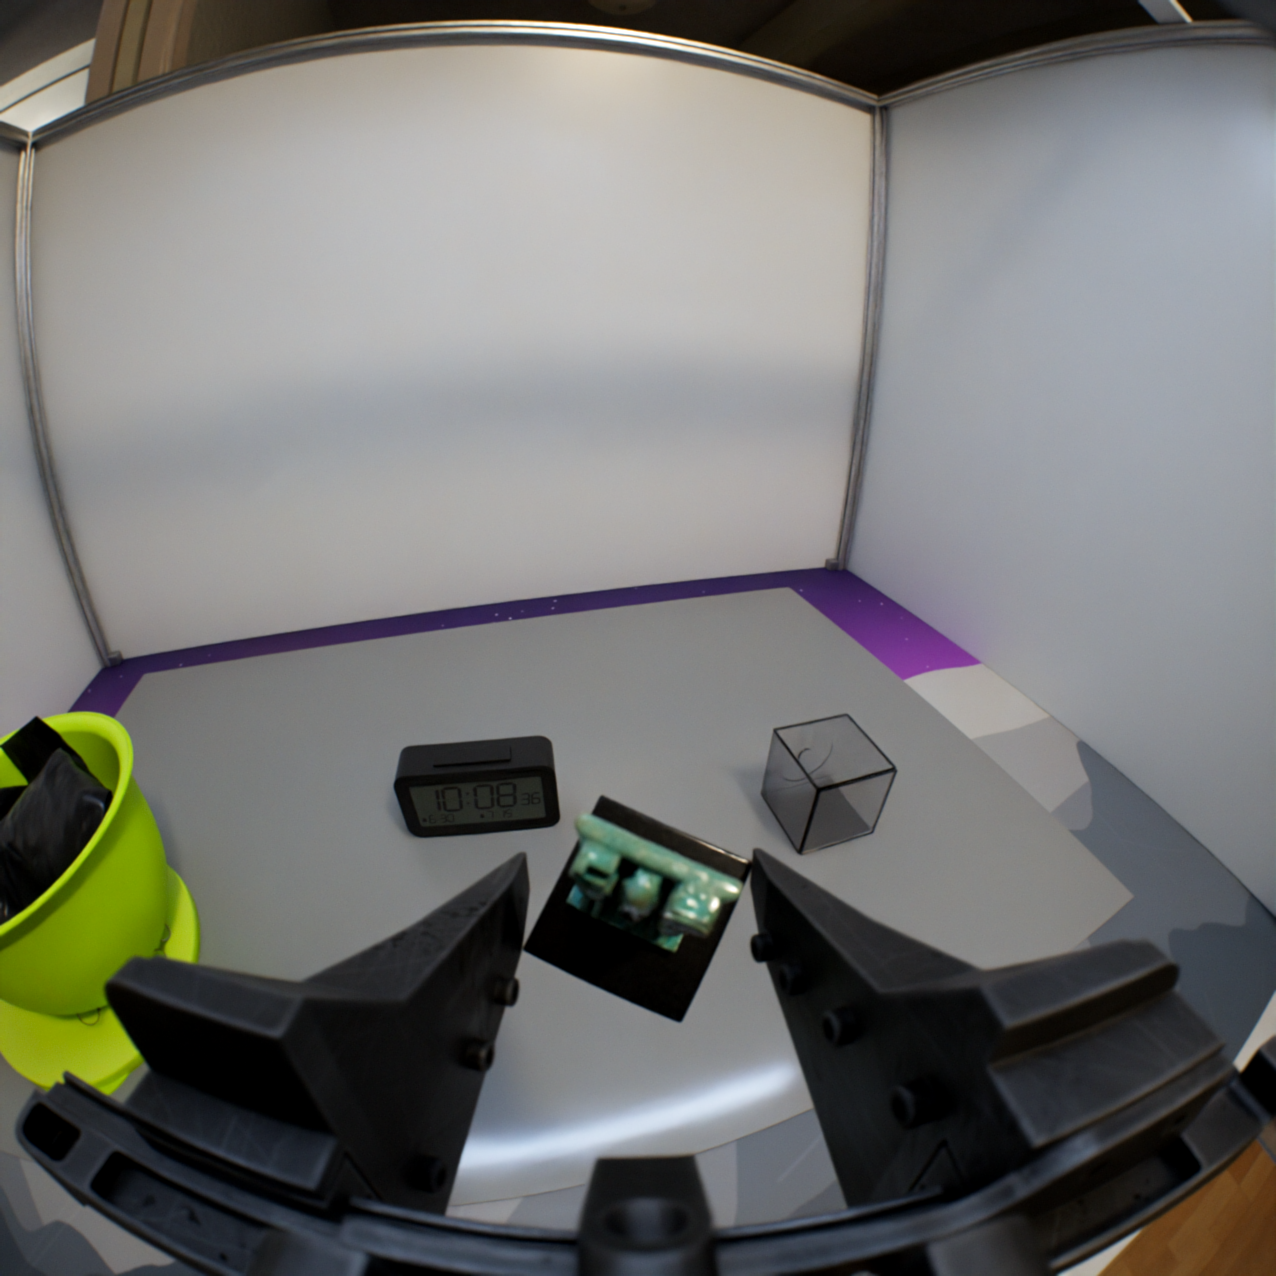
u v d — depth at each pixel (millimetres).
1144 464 426
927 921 369
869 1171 54
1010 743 556
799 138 609
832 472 907
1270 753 312
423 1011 64
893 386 784
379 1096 50
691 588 899
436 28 402
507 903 98
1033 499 584
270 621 737
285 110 410
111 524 579
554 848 442
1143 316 373
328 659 686
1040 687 612
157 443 562
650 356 731
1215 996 244
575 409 739
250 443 615
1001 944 340
